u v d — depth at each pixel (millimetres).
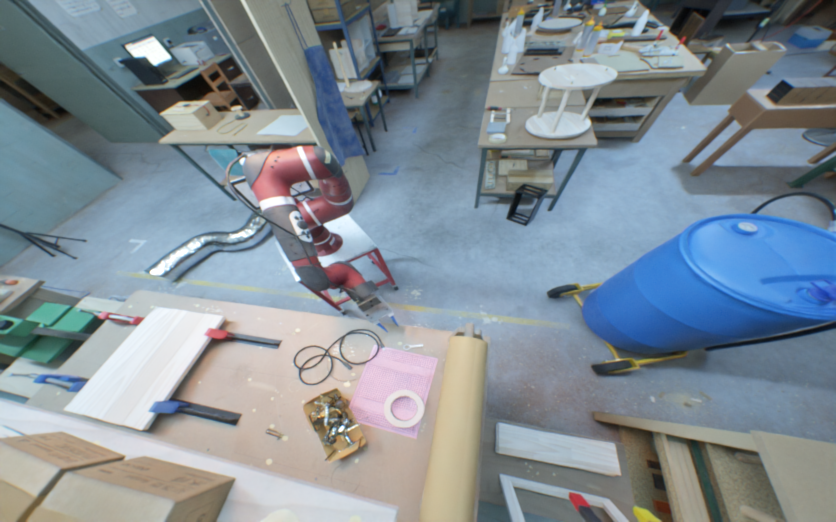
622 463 959
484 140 1757
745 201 2072
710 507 869
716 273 836
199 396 875
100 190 3197
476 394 612
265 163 666
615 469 913
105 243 2634
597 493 919
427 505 511
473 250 2075
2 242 2584
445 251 2100
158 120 3652
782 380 1352
